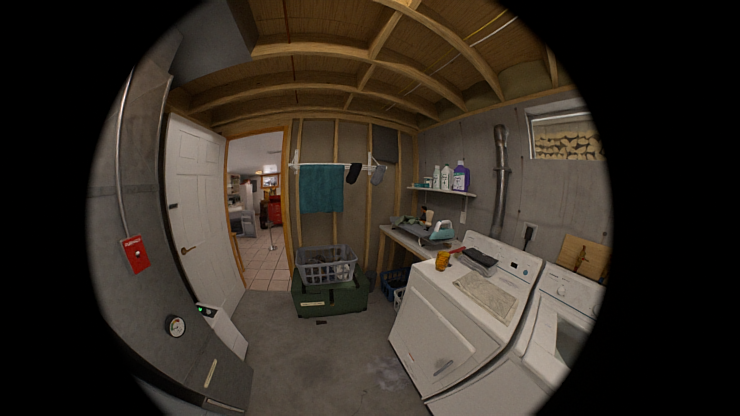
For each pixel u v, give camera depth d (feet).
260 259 7.934
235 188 15.789
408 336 2.170
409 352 2.131
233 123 3.175
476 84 1.477
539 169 0.918
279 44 0.964
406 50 1.368
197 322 0.938
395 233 4.555
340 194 4.044
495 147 1.938
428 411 0.851
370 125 4.586
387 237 6.267
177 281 0.823
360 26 0.895
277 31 0.761
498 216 2.057
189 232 2.047
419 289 2.247
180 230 1.706
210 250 2.943
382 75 2.500
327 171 3.798
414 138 5.238
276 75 2.048
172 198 1.408
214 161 2.918
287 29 0.683
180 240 1.685
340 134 4.705
